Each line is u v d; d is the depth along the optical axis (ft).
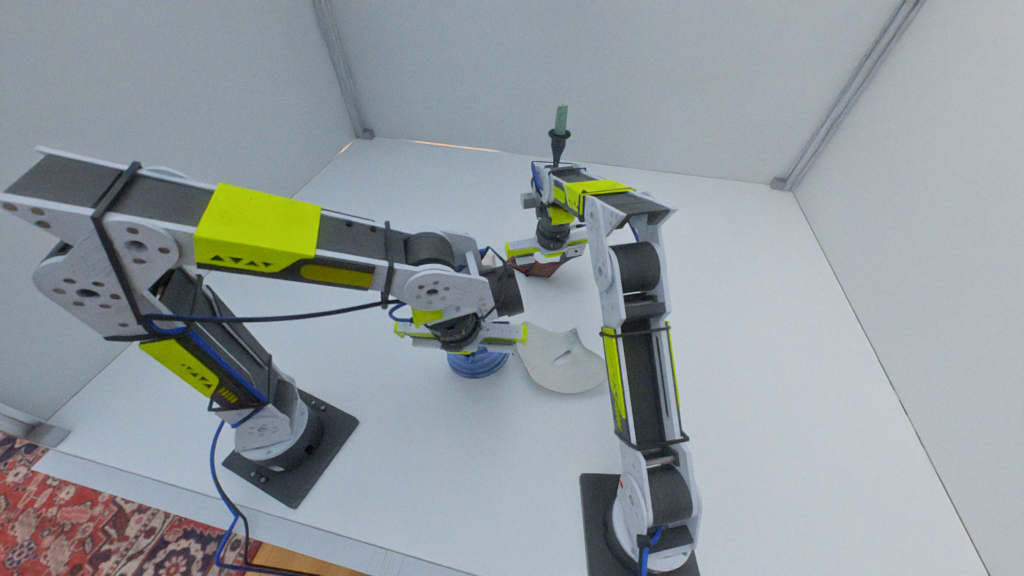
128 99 2.057
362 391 2.083
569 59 3.159
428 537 1.622
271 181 3.105
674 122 3.341
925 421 1.915
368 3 3.192
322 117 3.559
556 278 2.691
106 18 1.908
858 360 2.246
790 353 2.276
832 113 2.951
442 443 1.893
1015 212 1.686
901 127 2.388
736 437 1.926
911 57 2.408
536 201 2.233
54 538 3.679
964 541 1.628
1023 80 1.749
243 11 2.612
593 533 1.594
